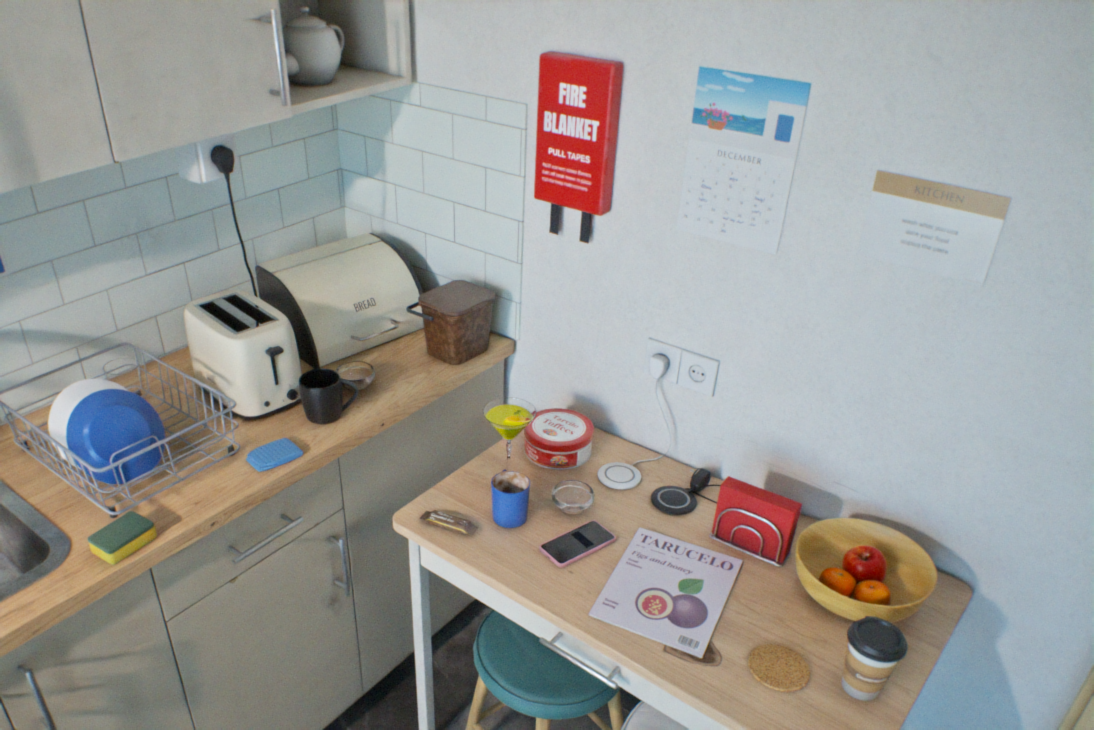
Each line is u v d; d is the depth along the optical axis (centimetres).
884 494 172.3
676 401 195.1
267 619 187.8
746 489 170.7
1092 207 129.5
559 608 162.2
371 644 222.5
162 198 197.6
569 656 161.5
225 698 186.8
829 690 146.7
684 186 171.4
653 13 161.0
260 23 165.3
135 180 191.1
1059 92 126.2
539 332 213.1
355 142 225.9
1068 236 133.2
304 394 182.7
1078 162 128.3
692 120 164.7
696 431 195.1
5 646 138.3
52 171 145.9
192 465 171.0
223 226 212.4
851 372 165.8
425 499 189.4
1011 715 174.5
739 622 159.3
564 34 174.7
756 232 165.9
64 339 191.9
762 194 162.0
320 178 229.8
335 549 196.8
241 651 185.2
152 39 150.6
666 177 173.4
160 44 152.0
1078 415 143.1
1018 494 155.2
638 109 171.1
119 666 160.9
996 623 168.4
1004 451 153.6
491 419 183.2
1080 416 143.0
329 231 238.7
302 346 206.9
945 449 160.4
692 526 181.5
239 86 166.8
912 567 164.3
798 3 144.2
